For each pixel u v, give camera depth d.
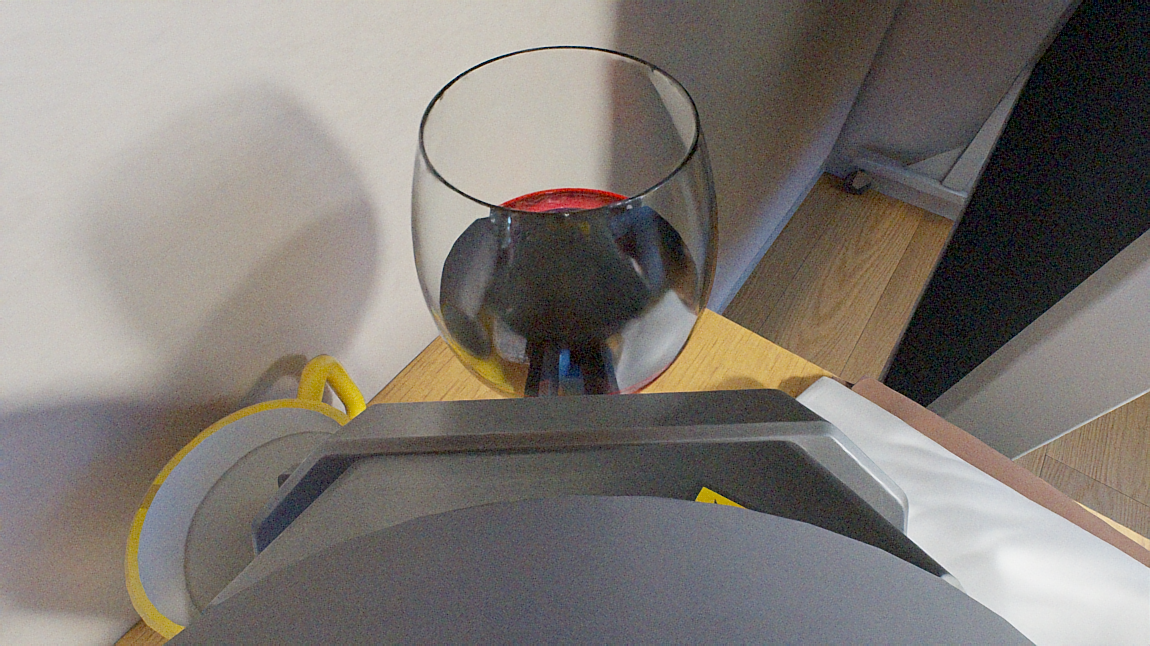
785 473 0.076
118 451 0.196
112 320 0.172
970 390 0.321
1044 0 1.062
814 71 0.838
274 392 0.244
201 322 0.197
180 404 0.207
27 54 0.127
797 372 0.308
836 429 0.090
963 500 0.223
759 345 0.319
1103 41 0.616
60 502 0.187
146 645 0.238
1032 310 0.349
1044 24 1.086
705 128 0.550
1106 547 0.208
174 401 0.204
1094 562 0.202
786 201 1.302
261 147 0.183
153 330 0.184
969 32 1.169
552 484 0.075
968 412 0.329
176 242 0.176
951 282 0.638
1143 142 0.337
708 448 0.086
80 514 0.196
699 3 0.399
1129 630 0.189
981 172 0.902
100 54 0.137
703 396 0.108
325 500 0.073
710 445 0.088
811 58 0.779
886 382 0.658
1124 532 0.253
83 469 0.188
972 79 1.224
